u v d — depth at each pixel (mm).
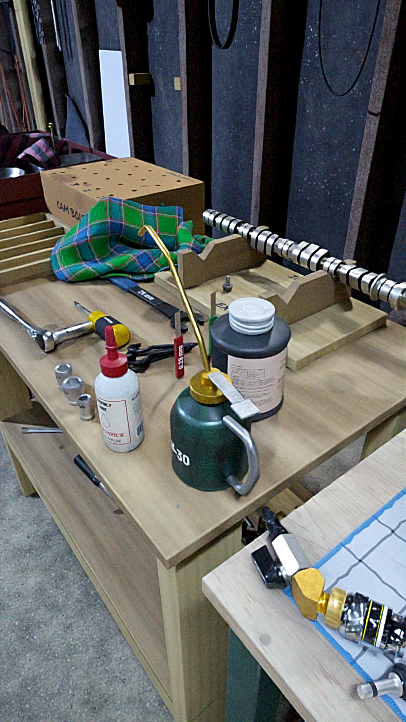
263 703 423
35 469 1099
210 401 429
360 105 1297
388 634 295
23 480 1372
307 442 523
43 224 1047
